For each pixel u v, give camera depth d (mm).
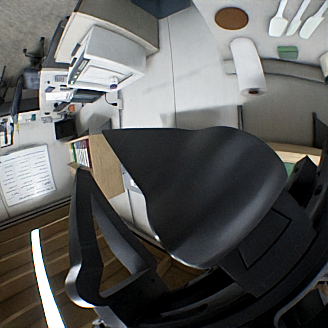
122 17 312
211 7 123
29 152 1195
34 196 1280
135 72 570
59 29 277
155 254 1118
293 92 277
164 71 648
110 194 1051
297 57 140
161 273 843
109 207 66
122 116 973
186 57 543
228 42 279
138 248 59
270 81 339
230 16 132
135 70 549
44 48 457
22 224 872
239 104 470
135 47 502
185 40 504
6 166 774
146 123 830
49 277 482
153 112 773
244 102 453
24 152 1105
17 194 961
